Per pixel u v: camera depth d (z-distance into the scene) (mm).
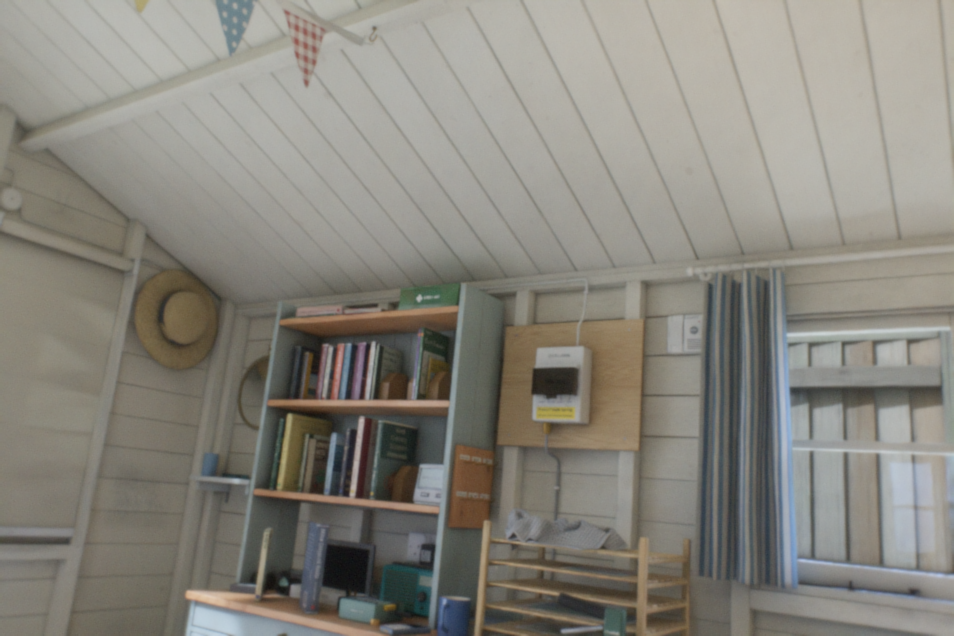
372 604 1999
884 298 1804
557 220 2111
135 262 2680
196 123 2211
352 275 2662
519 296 2367
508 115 1844
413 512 2373
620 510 2025
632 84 1667
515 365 2296
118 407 2708
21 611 2398
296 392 2609
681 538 1966
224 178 2399
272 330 3020
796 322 1928
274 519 2547
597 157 1873
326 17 1754
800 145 1673
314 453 2519
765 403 1891
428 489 2239
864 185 1712
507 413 2270
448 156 2023
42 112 2383
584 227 2103
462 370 2172
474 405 2214
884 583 1689
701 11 1480
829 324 1884
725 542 1803
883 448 1755
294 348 2666
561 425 2164
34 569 2439
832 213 1807
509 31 1643
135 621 2715
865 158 1652
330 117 2028
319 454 2538
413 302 2331
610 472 2114
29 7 2008
